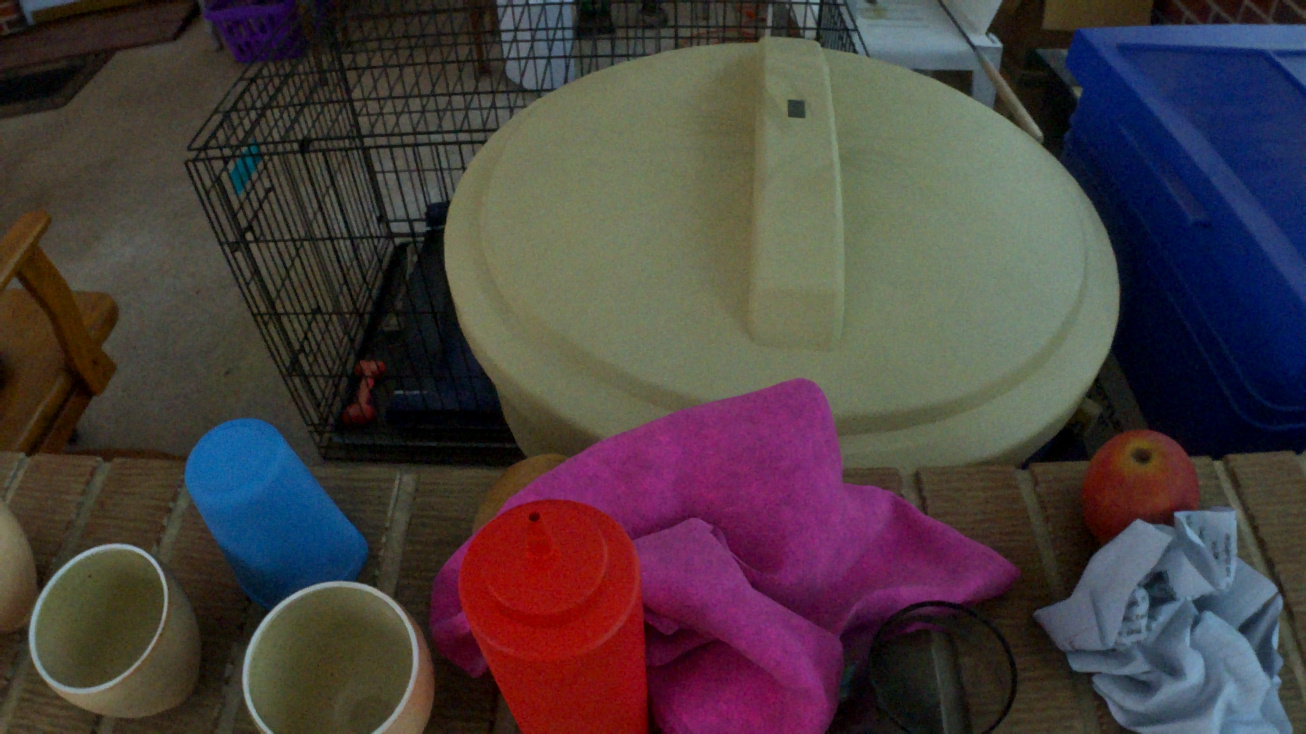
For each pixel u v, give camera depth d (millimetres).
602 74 771
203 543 426
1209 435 628
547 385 535
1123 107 714
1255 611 341
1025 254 567
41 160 2412
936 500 433
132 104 2616
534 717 267
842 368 504
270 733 287
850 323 519
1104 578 348
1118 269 771
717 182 602
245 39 2652
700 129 652
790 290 508
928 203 587
